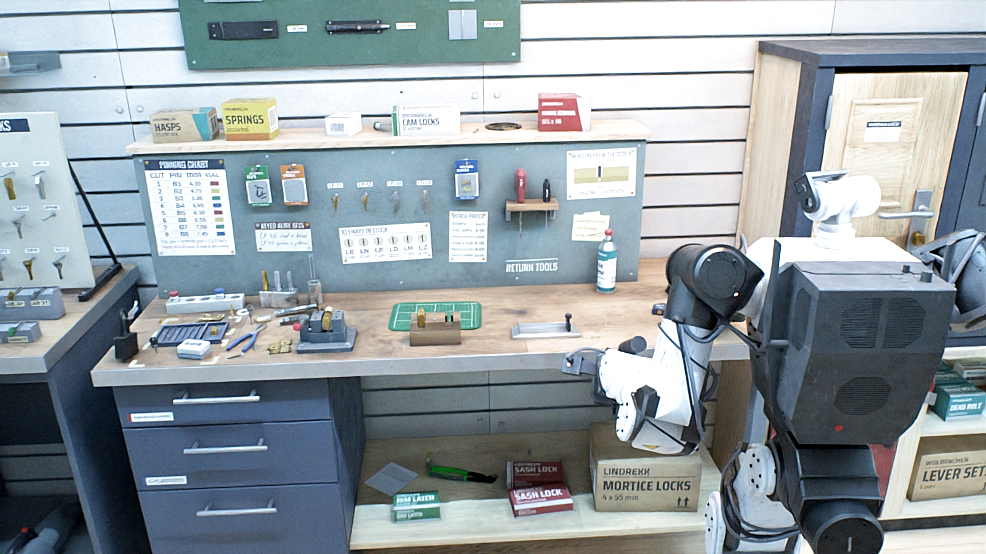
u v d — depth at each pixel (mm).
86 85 2086
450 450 2475
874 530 1185
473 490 2282
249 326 1961
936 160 1909
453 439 2533
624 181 2083
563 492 2212
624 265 2180
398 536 2099
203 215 2049
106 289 2104
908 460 2271
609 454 2155
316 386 1839
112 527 2077
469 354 1800
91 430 1981
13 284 2047
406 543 2087
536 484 2272
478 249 2133
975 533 2421
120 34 2042
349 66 2110
